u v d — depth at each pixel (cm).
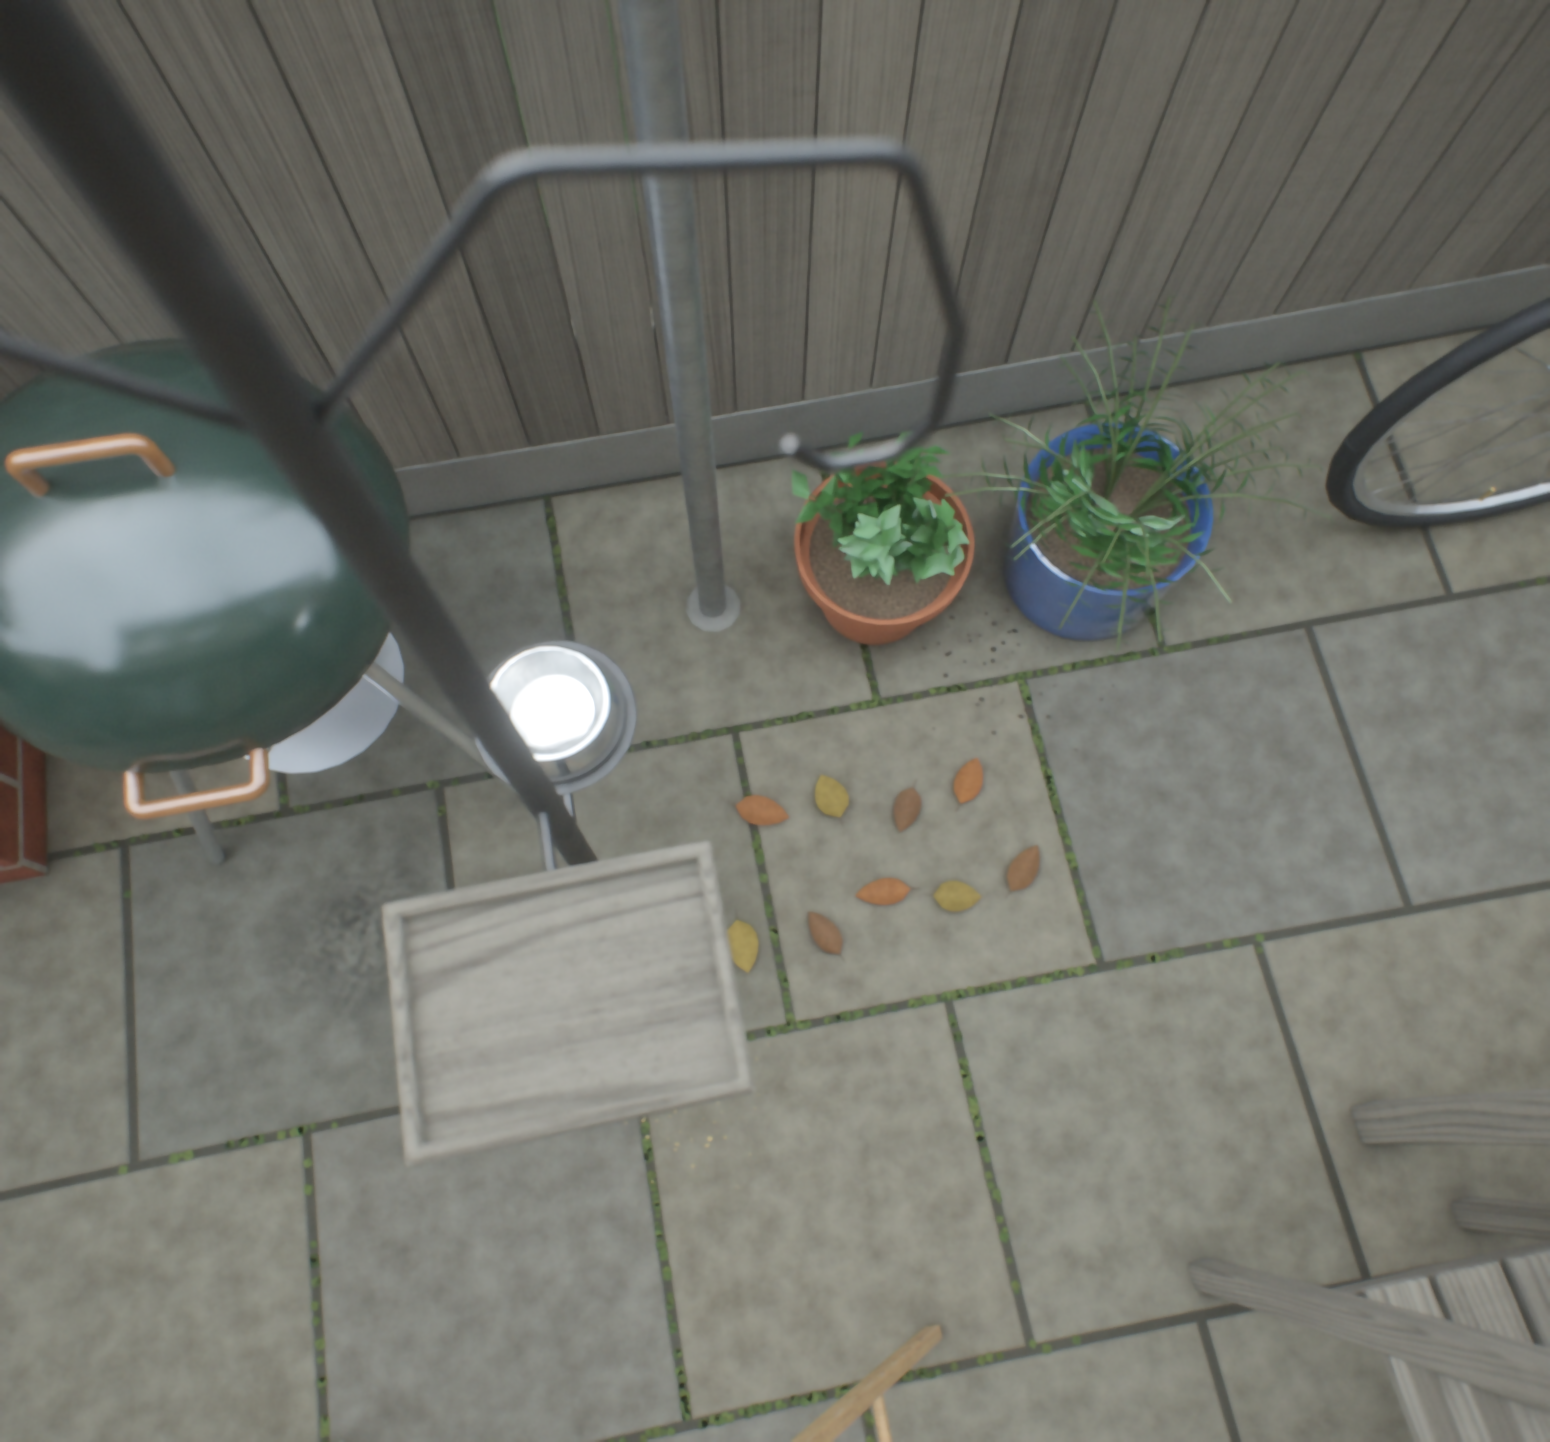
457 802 199.0
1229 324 207.7
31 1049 188.1
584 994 93.3
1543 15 158.8
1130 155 165.4
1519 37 161.0
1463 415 219.2
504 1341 176.0
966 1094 185.7
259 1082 186.4
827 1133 183.9
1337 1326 133.2
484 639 207.4
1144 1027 188.4
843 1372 174.8
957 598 209.4
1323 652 206.3
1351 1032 188.2
